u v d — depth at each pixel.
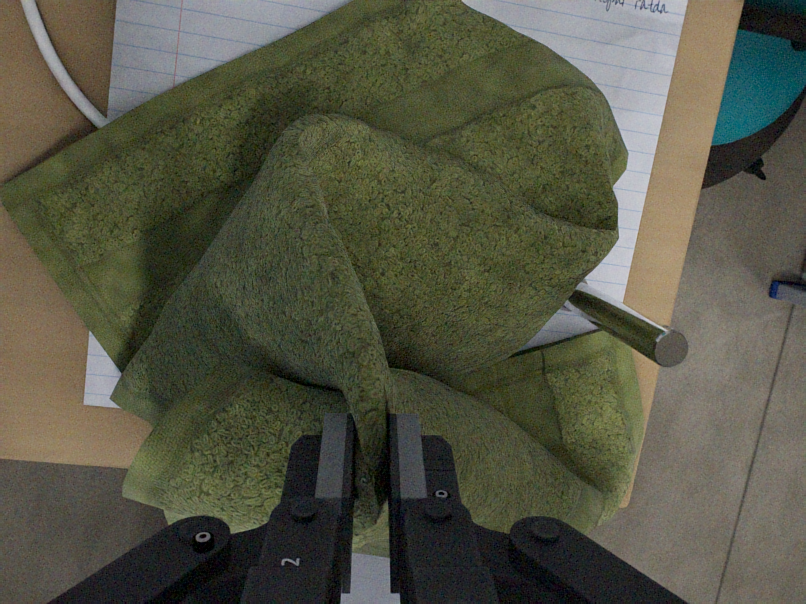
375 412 0.177
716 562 1.457
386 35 0.287
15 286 0.302
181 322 0.258
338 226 0.263
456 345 0.293
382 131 0.263
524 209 0.268
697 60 0.323
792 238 1.338
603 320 0.284
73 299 0.302
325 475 0.159
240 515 0.200
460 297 0.275
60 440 0.318
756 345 1.372
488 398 0.335
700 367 1.365
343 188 0.256
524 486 0.275
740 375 1.380
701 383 1.372
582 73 0.293
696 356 1.359
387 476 0.192
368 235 0.263
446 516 0.143
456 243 0.265
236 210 0.244
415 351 0.289
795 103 0.900
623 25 0.314
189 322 0.253
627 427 0.345
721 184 1.298
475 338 0.292
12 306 0.304
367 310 0.190
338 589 0.149
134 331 0.307
